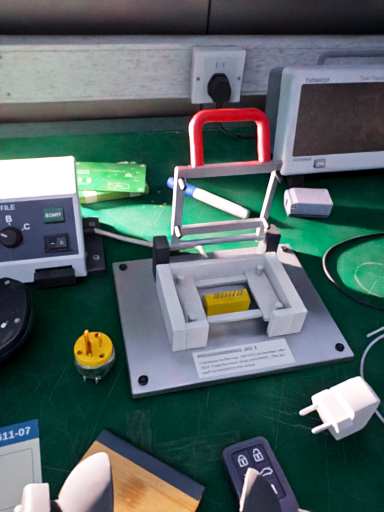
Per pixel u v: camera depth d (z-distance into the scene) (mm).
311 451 396
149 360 442
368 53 674
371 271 575
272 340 470
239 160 757
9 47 677
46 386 425
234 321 486
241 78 762
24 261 486
